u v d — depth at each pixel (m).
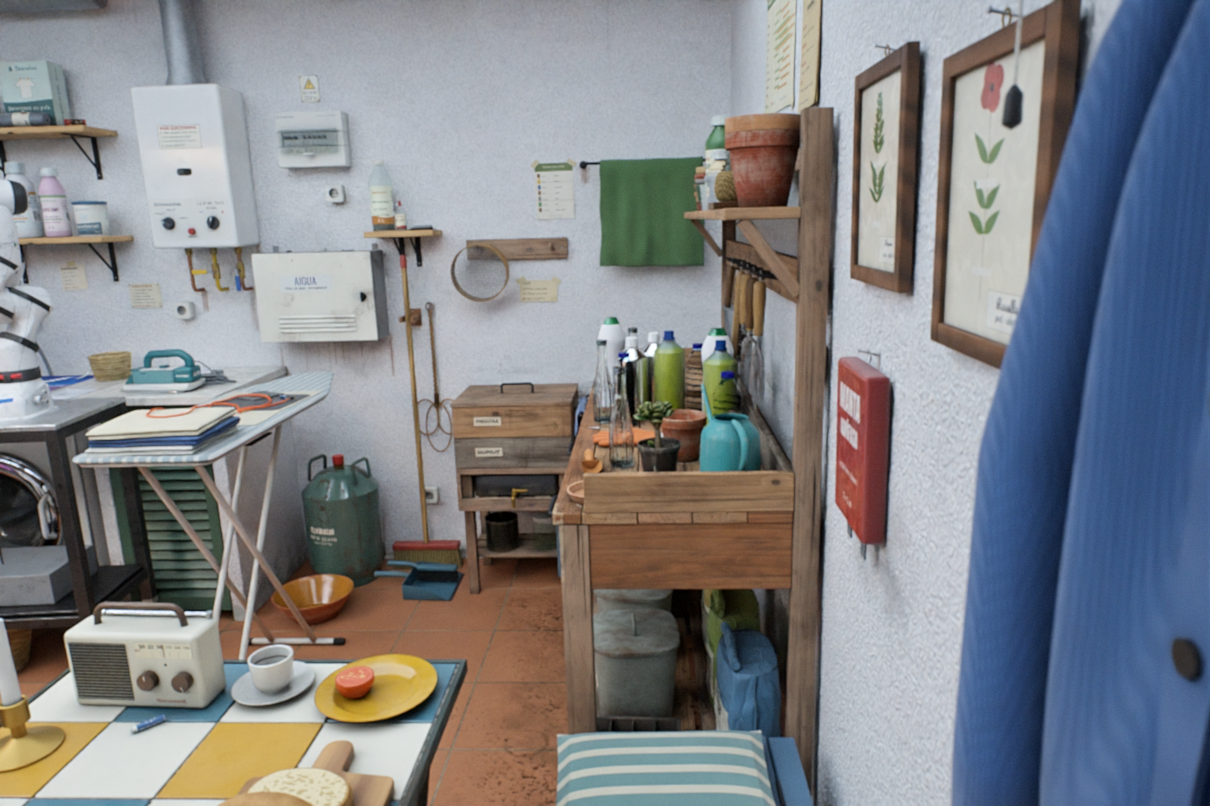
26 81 3.013
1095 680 0.380
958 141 0.802
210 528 2.917
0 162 3.207
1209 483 0.306
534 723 2.341
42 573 2.540
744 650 1.743
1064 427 0.407
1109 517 0.358
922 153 0.957
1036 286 0.405
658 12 2.982
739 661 1.703
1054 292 0.394
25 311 2.465
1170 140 0.309
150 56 3.092
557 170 3.120
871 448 1.093
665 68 3.024
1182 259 0.314
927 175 0.942
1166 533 0.337
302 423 3.397
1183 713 0.326
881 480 1.102
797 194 1.742
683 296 3.211
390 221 3.103
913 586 1.016
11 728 1.110
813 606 1.541
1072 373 0.397
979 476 0.453
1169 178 0.312
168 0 2.897
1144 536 0.346
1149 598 0.348
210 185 2.993
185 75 2.953
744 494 1.497
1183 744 0.327
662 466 1.656
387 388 3.346
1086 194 0.374
